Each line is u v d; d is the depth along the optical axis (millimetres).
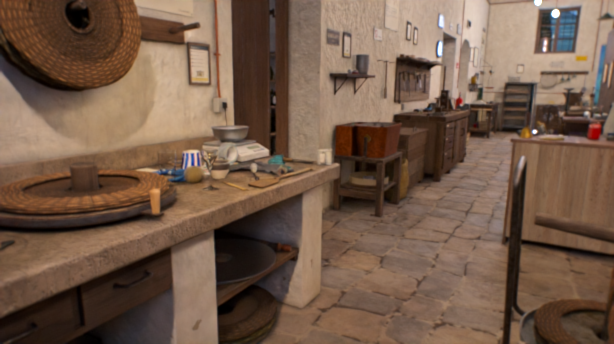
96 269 1113
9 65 1635
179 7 2319
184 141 2404
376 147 3961
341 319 2270
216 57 2602
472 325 2228
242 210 1634
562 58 11344
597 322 1769
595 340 1643
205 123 2603
